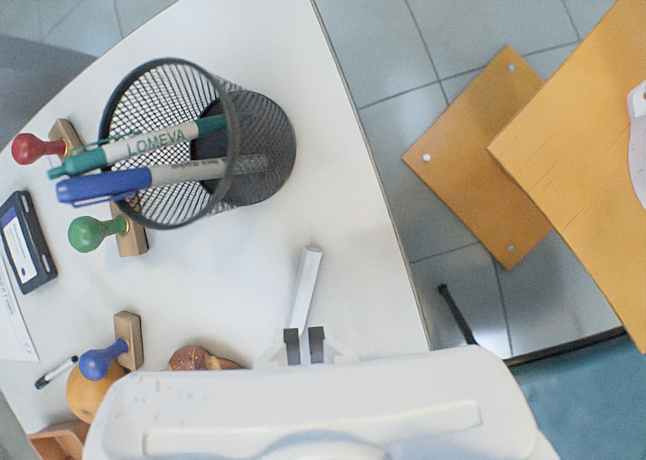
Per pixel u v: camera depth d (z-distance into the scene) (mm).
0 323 377
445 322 1003
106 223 241
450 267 966
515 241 897
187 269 277
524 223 881
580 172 298
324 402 142
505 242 904
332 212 241
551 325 930
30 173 302
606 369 456
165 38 239
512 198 875
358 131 225
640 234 292
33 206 308
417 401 140
